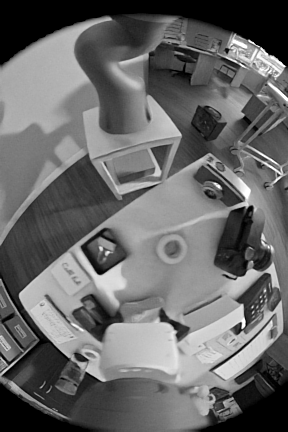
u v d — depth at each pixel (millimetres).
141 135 418
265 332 203
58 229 993
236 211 218
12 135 376
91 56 94
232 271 174
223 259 208
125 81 210
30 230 993
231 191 200
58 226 995
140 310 200
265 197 1017
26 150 560
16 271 949
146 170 785
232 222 219
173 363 77
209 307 209
